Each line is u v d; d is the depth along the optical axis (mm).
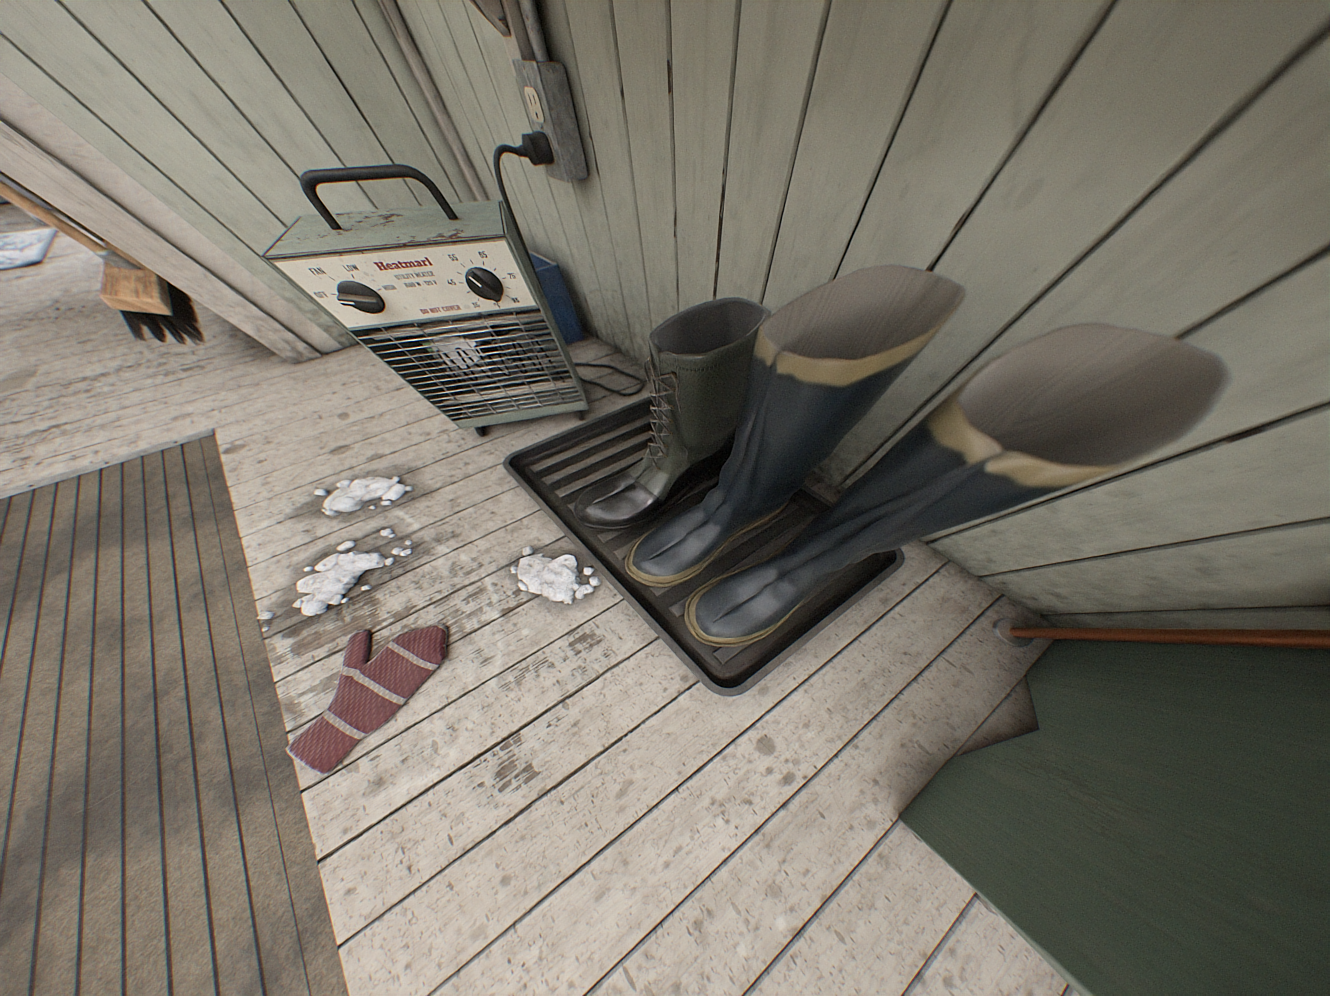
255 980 269
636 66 316
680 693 391
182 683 393
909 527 215
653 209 420
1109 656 341
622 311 650
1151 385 162
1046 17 163
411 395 706
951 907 289
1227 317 184
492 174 642
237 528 520
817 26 218
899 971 270
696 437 399
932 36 190
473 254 355
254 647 417
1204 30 141
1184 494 247
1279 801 187
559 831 319
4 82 413
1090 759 264
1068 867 215
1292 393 186
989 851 249
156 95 467
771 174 297
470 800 333
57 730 369
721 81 276
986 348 274
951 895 293
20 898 296
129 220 523
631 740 360
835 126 245
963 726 363
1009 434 225
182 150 508
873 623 431
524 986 268
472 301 399
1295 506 213
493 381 668
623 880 301
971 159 210
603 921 287
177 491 560
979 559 435
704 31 261
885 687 386
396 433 640
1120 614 350
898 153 231
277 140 544
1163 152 165
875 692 383
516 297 407
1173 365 154
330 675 400
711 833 318
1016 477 142
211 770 346
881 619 430
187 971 273
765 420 233
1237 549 248
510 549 493
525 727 368
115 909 292
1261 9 132
